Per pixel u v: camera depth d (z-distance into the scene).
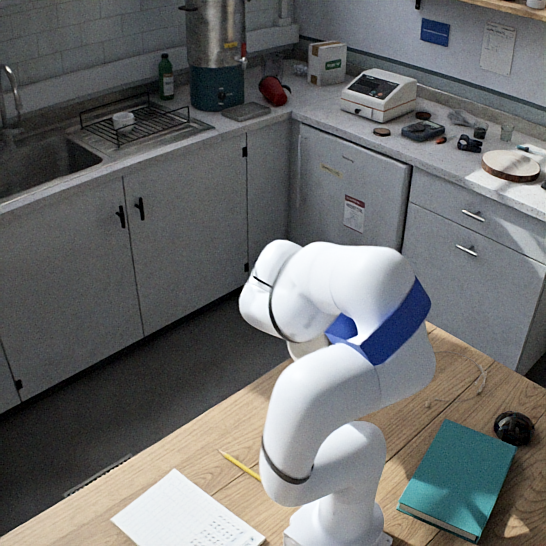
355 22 2.902
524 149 2.317
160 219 2.378
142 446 2.238
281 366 1.289
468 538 0.945
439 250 2.345
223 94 2.511
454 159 2.225
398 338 0.614
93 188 2.093
